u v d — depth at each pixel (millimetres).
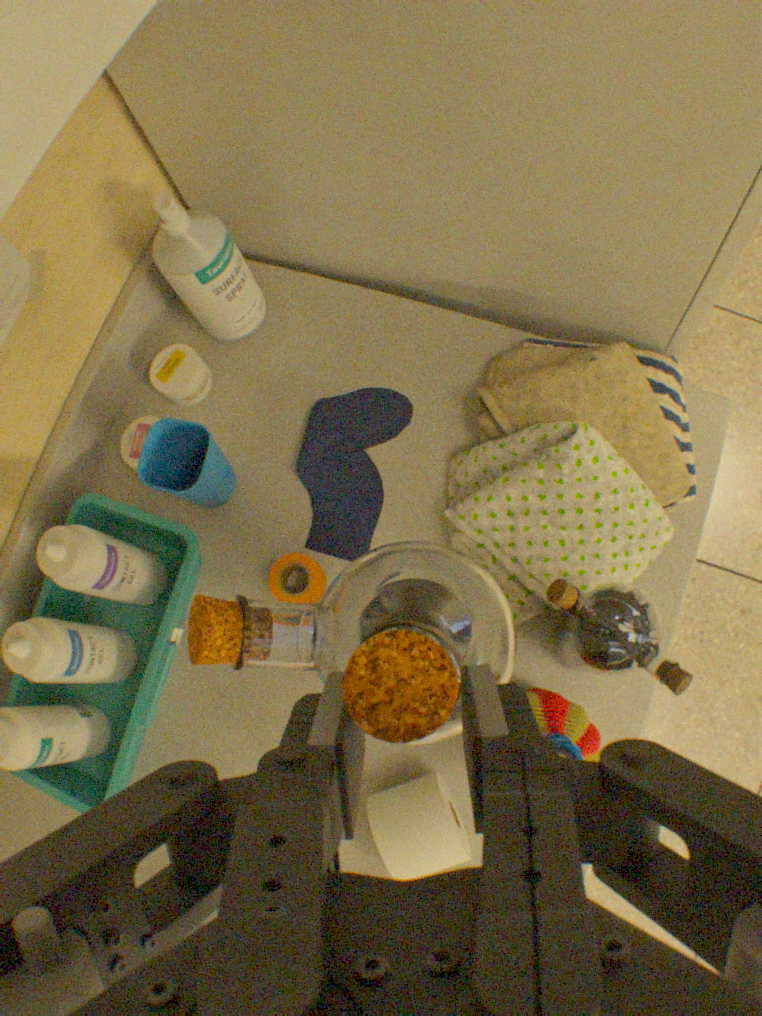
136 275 655
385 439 652
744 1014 52
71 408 625
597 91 363
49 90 194
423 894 77
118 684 620
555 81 369
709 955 81
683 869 98
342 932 71
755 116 329
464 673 146
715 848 80
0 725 464
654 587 592
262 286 713
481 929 60
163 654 567
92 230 578
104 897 82
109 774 599
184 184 638
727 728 1360
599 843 101
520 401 586
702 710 1377
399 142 480
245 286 635
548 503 552
